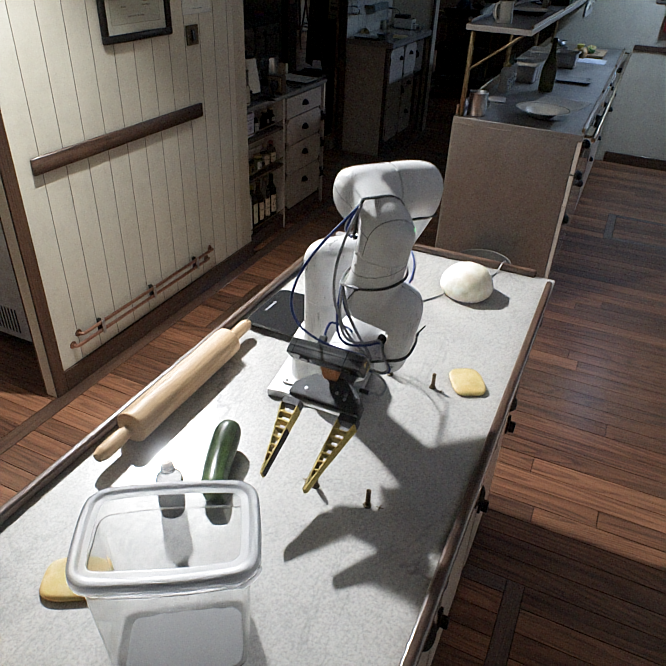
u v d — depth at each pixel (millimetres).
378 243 847
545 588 1919
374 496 990
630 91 5330
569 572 1971
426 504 981
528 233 3202
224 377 1232
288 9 6706
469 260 1700
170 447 1063
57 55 2146
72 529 912
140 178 2687
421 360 1310
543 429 2540
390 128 5495
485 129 3044
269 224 3932
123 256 2719
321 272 1068
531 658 1731
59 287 2431
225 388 1203
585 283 3635
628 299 3495
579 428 2554
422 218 972
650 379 2863
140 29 2454
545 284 1622
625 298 3503
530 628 1806
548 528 2114
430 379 1256
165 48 2618
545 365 2920
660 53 5112
